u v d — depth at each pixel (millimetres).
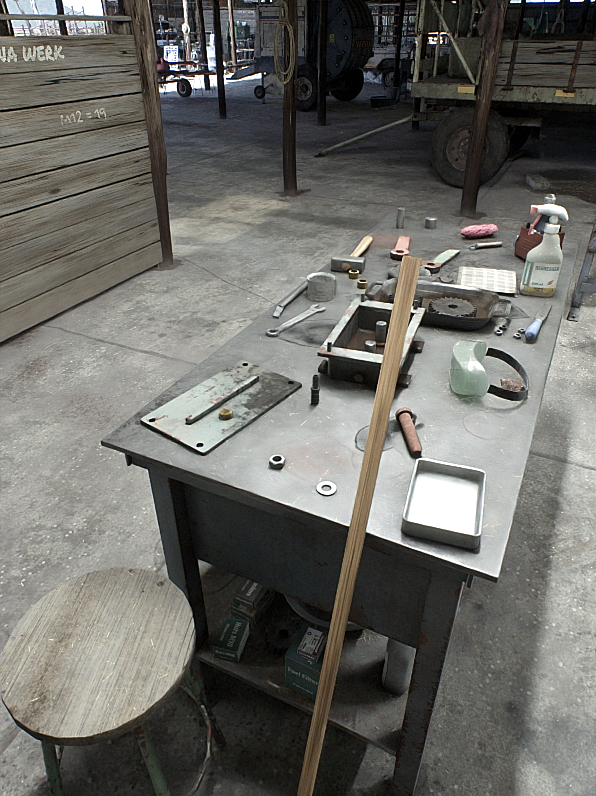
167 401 1130
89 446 2391
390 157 7628
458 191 6050
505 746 1391
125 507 2086
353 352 1141
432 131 9491
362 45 11579
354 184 6335
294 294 1543
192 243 4628
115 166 3514
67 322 3396
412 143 8526
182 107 12423
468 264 1773
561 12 7815
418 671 1022
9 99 2794
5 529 1997
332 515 865
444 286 1522
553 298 1550
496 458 978
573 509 2070
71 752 1383
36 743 1400
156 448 1004
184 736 1412
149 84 3545
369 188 6176
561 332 3264
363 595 1045
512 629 1660
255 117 11018
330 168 7052
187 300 3664
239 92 15216
